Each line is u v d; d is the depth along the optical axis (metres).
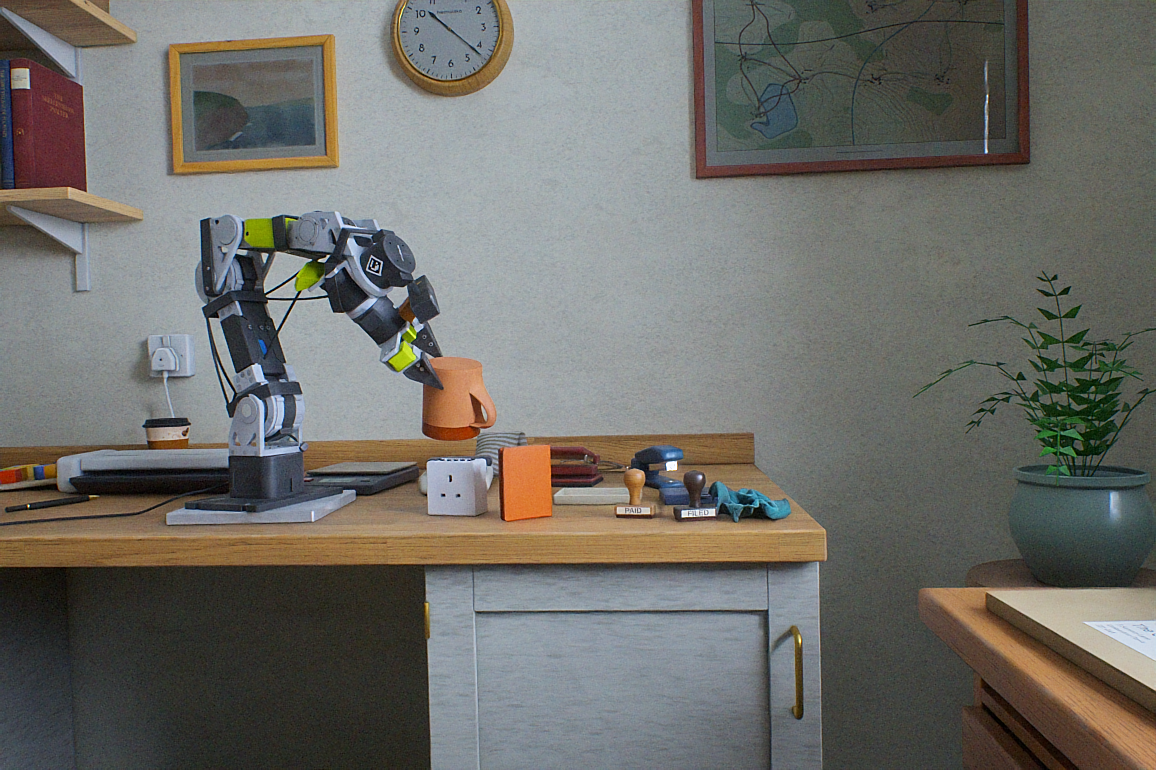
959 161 1.619
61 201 1.555
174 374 1.746
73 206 1.602
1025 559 1.265
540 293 1.710
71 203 1.575
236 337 1.194
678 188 1.681
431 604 1.057
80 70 1.767
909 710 1.673
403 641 1.753
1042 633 0.615
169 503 1.331
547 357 1.712
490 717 1.062
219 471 1.463
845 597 1.677
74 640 1.812
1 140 1.567
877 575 1.671
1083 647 0.563
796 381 1.673
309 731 1.775
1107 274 1.620
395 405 1.740
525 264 1.711
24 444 1.809
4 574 1.625
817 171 1.643
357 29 1.725
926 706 1.670
